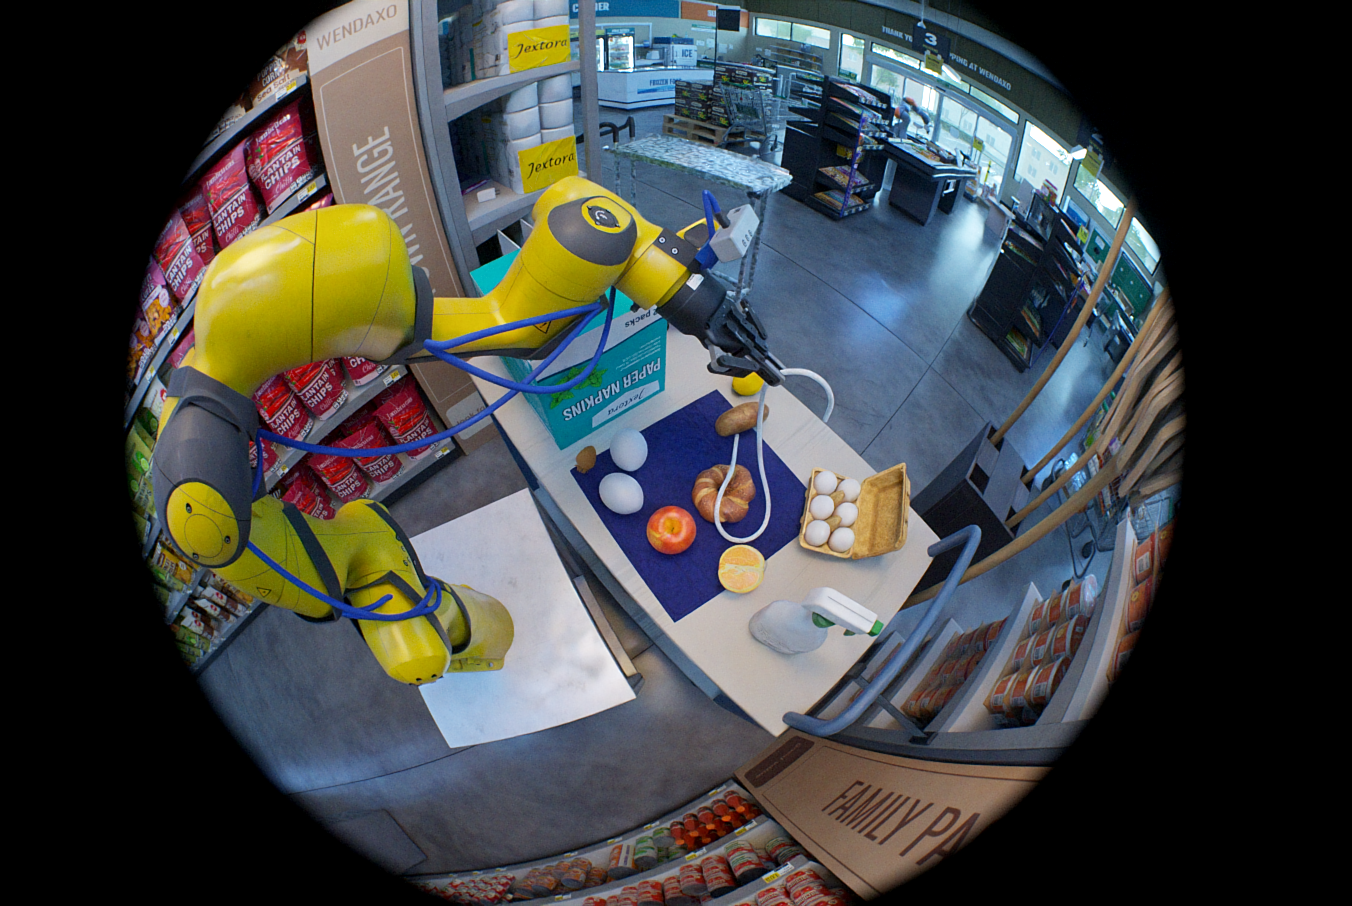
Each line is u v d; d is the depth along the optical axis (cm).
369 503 41.6
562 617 68.5
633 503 66.3
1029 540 34.5
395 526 42.8
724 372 47.2
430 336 27.6
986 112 361.4
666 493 72.7
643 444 72.1
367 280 18.3
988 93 313.3
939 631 82.2
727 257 36.6
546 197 38.2
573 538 134.8
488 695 58.1
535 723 55.7
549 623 67.7
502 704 57.3
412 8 28.4
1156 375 8.8
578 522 69.9
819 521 63.2
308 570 22.9
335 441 120.7
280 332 14.2
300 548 22.8
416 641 32.4
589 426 77.6
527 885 38.3
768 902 16.3
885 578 62.6
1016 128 320.8
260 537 17.9
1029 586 51.0
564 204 33.7
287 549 21.0
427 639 33.8
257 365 13.9
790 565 65.4
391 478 146.4
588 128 95.1
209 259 40.3
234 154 24.5
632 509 66.7
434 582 44.6
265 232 11.5
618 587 125.7
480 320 36.3
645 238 41.3
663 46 617.1
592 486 73.3
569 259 33.0
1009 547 39.2
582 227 32.5
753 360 48.9
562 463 76.2
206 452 8.9
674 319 46.2
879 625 34.9
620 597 123.9
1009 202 497.0
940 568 91.4
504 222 106.7
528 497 81.9
